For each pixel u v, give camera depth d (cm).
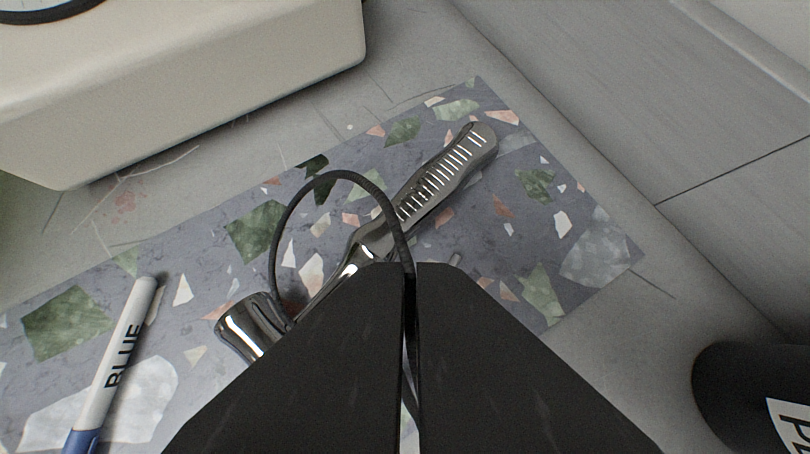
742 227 18.2
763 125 15.2
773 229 17.0
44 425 16.9
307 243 21.0
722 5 15.7
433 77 26.8
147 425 17.0
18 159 17.4
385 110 25.4
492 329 6.2
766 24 14.8
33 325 18.8
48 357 18.2
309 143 24.1
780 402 14.0
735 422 15.8
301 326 6.4
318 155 23.6
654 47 17.5
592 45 20.5
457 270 8.8
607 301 20.0
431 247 21.0
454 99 25.8
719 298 20.1
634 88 19.6
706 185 18.8
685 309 19.8
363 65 27.2
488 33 28.1
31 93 15.5
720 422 16.6
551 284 20.2
